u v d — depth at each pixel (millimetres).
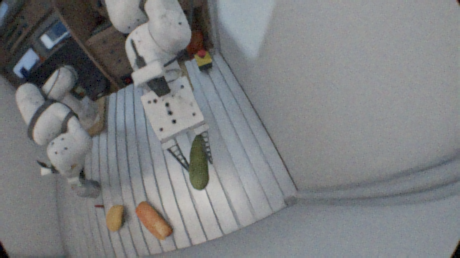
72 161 234
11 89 249
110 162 515
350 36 131
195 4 1085
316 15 162
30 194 280
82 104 525
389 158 128
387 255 54
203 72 694
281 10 222
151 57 202
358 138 175
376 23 93
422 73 67
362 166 177
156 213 404
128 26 205
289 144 409
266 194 451
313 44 195
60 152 205
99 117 598
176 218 426
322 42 177
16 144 272
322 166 285
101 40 949
